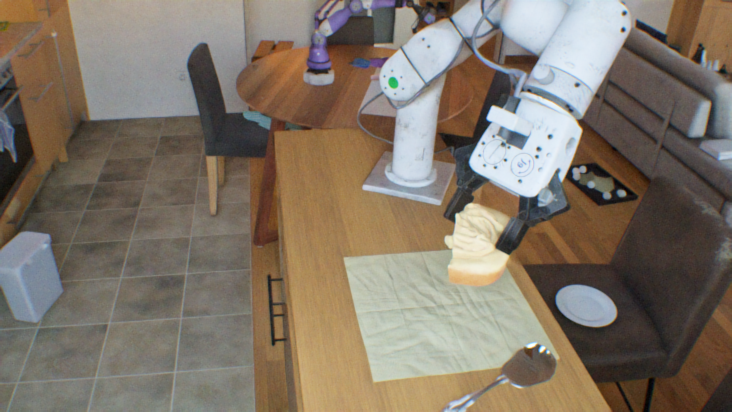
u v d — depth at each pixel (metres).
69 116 3.617
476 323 1.001
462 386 0.883
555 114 0.622
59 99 3.434
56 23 3.405
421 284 1.084
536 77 0.616
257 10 4.911
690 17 5.309
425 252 1.168
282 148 1.526
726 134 3.207
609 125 4.039
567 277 1.707
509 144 0.645
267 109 2.491
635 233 1.676
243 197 3.305
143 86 4.042
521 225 0.627
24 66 2.901
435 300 1.047
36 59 3.072
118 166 3.544
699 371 2.310
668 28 5.641
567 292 1.627
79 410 2.025
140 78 4.007
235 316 2.490
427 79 1.146
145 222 3.050
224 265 2.780
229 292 2.619
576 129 0.625
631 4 5.463
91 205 3.163
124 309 2.486
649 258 1.610
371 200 1.328
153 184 3.381
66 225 2.990
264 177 2.749
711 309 1.369
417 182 1.359
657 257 1.576
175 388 2.143
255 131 2.981
